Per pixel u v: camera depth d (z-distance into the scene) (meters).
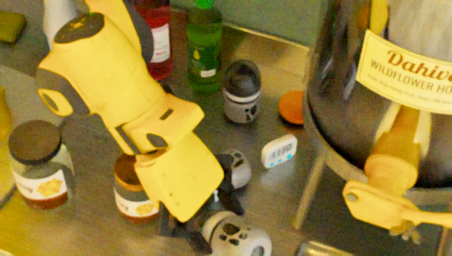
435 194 1.031
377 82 0.912
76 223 1.271
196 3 1.295
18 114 1.397
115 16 1.033
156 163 0.992
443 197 1.038
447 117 0.911
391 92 0.909
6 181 1.305
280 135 1.393
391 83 0.899
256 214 1.287
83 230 1.263
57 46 0.931
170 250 1.242
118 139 0.984
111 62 0.926
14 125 1.381
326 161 1.089
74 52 0.919
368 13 0.856
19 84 1.442
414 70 0.866
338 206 1.300
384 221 0.981
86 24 0.931
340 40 0.931
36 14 1.580
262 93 1.455
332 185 1.326
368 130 0.981
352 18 0.886
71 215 1.281
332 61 0.970
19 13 1.581
